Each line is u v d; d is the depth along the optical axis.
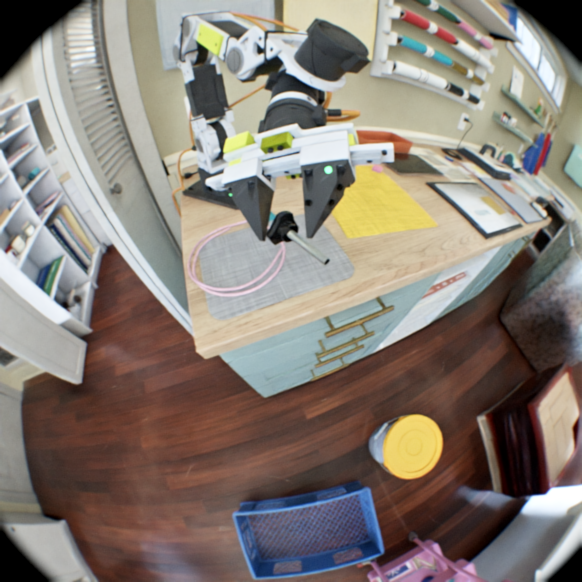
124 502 0.681
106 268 1.562
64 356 0.918
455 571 0.239
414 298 0.616
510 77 0.416
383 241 0.418
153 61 0.282
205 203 0.486
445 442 0.929
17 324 0.552
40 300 0.784
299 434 0.997
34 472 0.520
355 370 1.172
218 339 0.308
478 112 0.713
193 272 0.366
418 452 0.696
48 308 0.862
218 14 0.133
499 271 1.080
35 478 0.492
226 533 0.689
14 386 0.778
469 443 0.903
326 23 0.092
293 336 0.472
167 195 0.691
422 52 0.376
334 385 1.130
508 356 1.170
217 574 0.518
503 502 0.621
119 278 1.498
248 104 0.543
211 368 1.164
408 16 0.227
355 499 0.809
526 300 1.028
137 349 1.197
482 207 0.527
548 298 0.845
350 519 0.749
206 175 0.443
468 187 0.596
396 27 0.321
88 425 0.892
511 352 1.184
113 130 0.385
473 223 0.471
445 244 0.425
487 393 1.051
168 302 0.849
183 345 1.228
